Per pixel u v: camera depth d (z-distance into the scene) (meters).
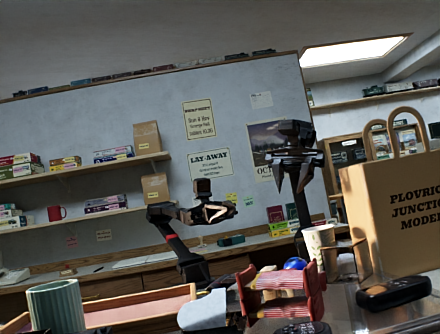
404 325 0.515
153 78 2.589
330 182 5.085
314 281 0.584
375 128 5.487
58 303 0.532
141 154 2.355
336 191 4.992
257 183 2.550
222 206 1.009
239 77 2.621
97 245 2.454
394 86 5.435
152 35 3.126
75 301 0.554
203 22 3.065
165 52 3.523
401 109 0.848
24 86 3.635
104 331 0.491
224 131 2.576
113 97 2.562
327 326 0.514
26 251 2.425
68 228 2.456
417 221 0.822
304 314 0.566
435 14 3.664
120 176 2.509
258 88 2.619
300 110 2.618
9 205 2.273
